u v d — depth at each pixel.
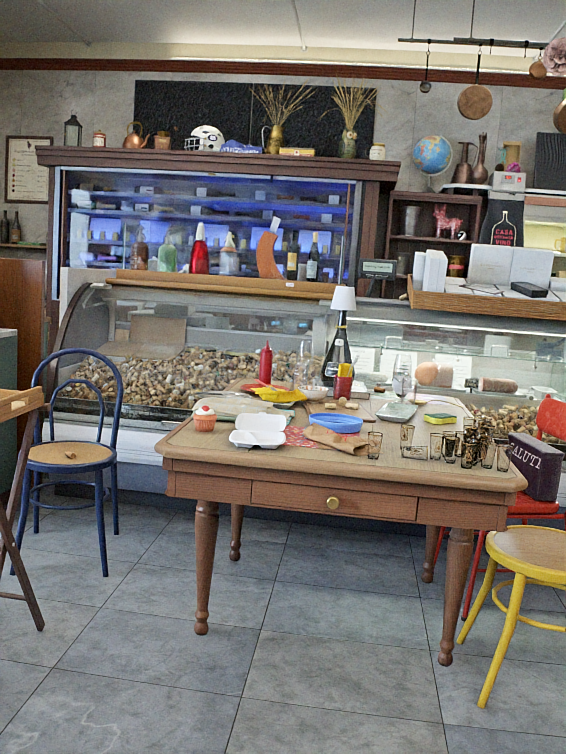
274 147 4.992
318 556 3.005
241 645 2.229
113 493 3.005
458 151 5.389
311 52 5.413
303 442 1.980
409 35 5.107
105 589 2.547
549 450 2.498
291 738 1.780
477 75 4.562
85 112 5.718
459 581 2.115
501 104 5.292
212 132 5.016
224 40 5.435
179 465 1.859
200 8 4.989
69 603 2.417
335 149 5.486
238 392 2.614
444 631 2.168
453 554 2.105
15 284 3.412
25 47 5.696
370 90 5.374
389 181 4.838
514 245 4.957
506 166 5.296
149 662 2.088
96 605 2.419
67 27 5.205
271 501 1.852
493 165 5.371
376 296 5.649
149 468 3.333
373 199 4.906
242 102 5.511
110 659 2.086
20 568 2.020
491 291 3.368
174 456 1.826
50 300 5.334
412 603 2.612
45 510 3.310
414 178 5.464
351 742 1.779
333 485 1.812
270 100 5.484
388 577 2.834
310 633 2.338
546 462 2.475
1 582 2.529
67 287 3.486
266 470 1.829
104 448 2.855
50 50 5.673
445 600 2.155
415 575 2.871
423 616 2.514
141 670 2.041
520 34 4.921
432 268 3.312
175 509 3.466
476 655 2.258
